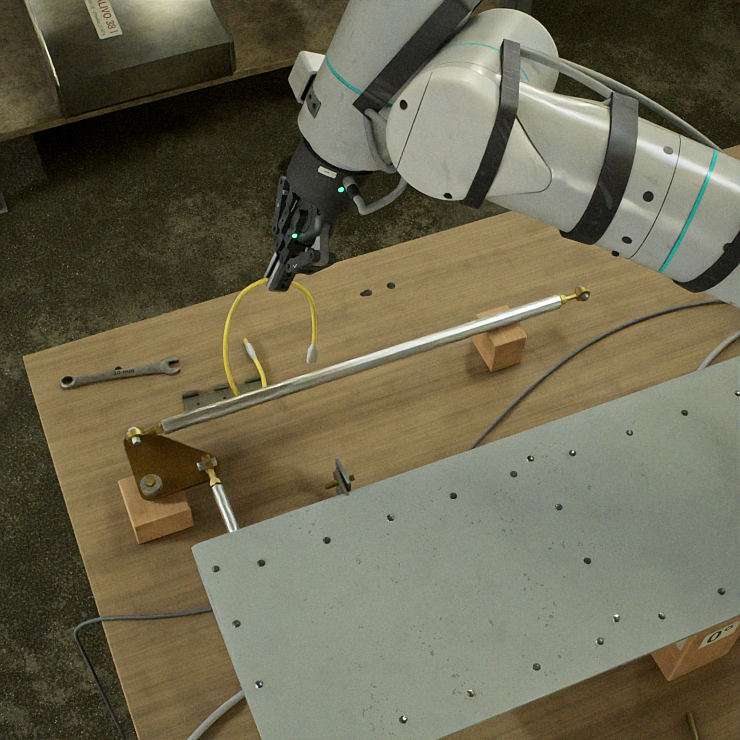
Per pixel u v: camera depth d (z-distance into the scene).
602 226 0.882
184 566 1.176
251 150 2.702
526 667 0.957
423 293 1.393
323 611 0.972
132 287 2.452
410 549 1.007
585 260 1.427
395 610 0.976
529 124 0.870
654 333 1.360
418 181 0.902
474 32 0.954
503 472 1.053
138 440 1.192
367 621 0.970
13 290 2.445
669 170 0.862
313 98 1.043
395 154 0.896
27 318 2.401
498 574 0.996
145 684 1.101
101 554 1.183
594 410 1.103
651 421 1.086
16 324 2.391
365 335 1.355
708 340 1.354
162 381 1.313
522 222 1.464
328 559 0.999
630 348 1.346
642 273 1.415
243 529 1.027
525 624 0.975
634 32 2.980
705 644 1.055
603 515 1.029
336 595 0.981
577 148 0.867
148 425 1.278
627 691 1.100
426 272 1.413
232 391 1.303
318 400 1.299
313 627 0.964
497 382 1.316
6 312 2.410
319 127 1.039
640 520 1.028
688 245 0.869
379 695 0.939
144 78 2.475
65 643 1.977
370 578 0.991
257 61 2.630
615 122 0.870
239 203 2.600
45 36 2.471
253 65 2.621
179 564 1.177
